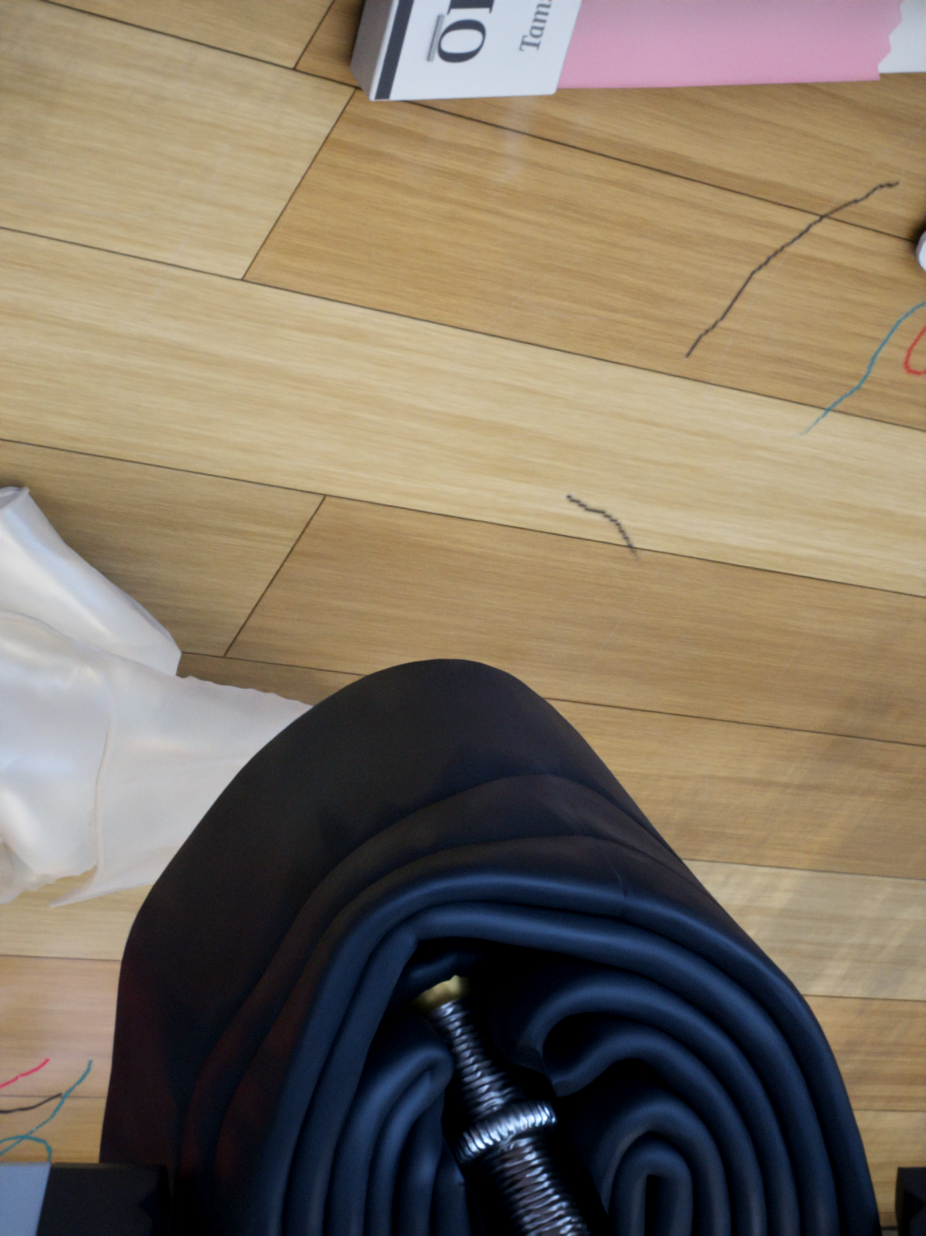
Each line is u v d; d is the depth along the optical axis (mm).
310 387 702
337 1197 271
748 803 884
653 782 857
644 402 754
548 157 688
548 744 300
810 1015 275
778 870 913
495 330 716
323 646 761
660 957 270
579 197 700
